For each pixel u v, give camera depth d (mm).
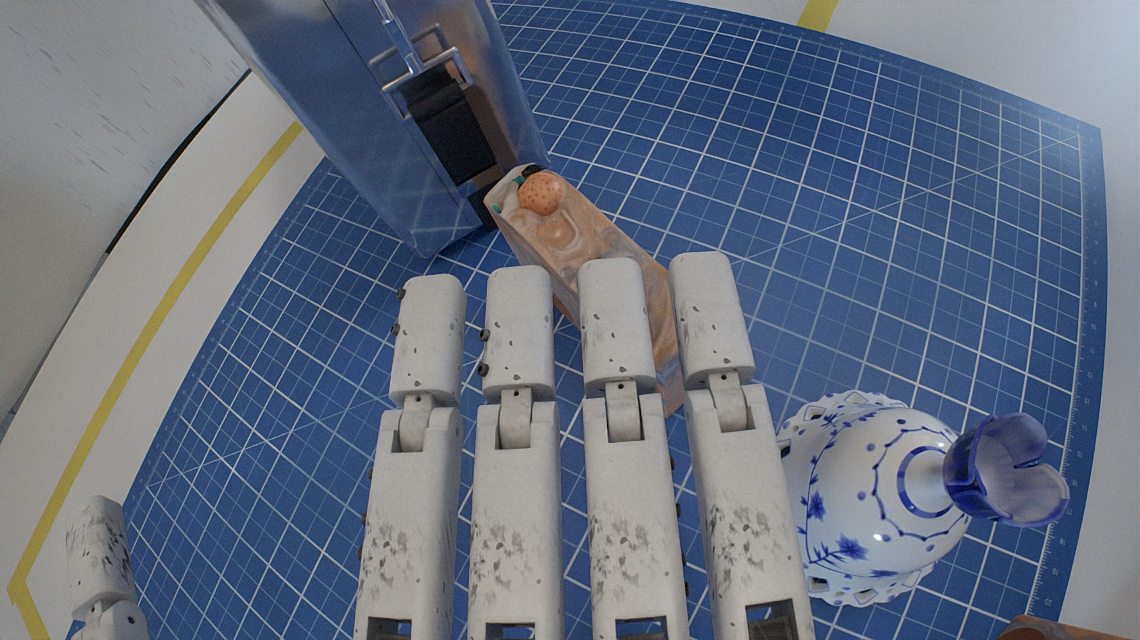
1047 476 79
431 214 218
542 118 271
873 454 126
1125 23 223
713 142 242
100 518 89
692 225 227
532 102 278
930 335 185
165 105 342
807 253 210
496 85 178
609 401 94
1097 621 129
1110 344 164
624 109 262
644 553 75
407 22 140
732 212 225
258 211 302
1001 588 143
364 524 84
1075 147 199
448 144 174
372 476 88
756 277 211
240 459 231
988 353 176
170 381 266
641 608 70
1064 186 193
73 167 294
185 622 203
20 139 252
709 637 163
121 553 89
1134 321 164
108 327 304
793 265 210
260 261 280
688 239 225
